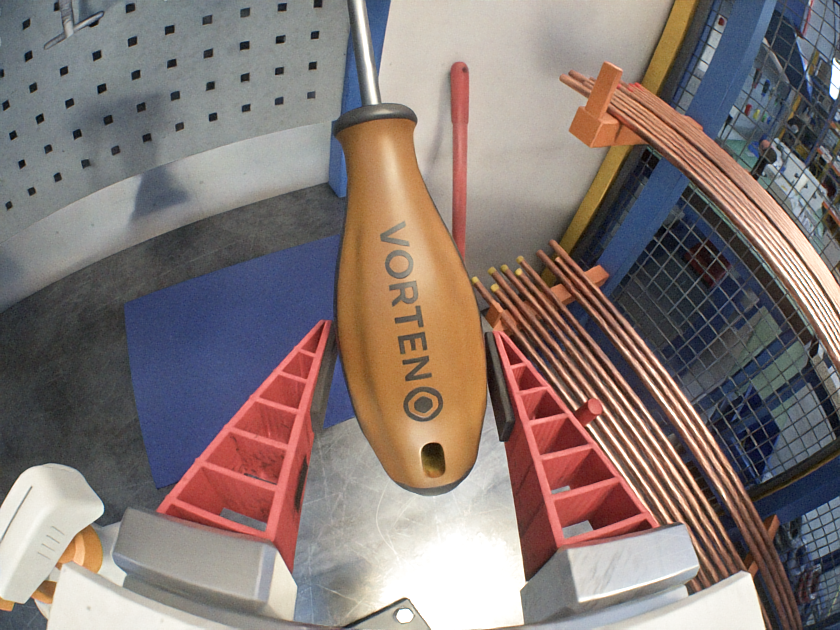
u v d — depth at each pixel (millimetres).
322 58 367
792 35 457
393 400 82
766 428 1112
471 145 689
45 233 336
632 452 639
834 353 238
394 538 303
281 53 336
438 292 80
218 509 65
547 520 57
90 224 382
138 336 359
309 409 79
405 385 81
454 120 562
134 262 417
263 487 58
